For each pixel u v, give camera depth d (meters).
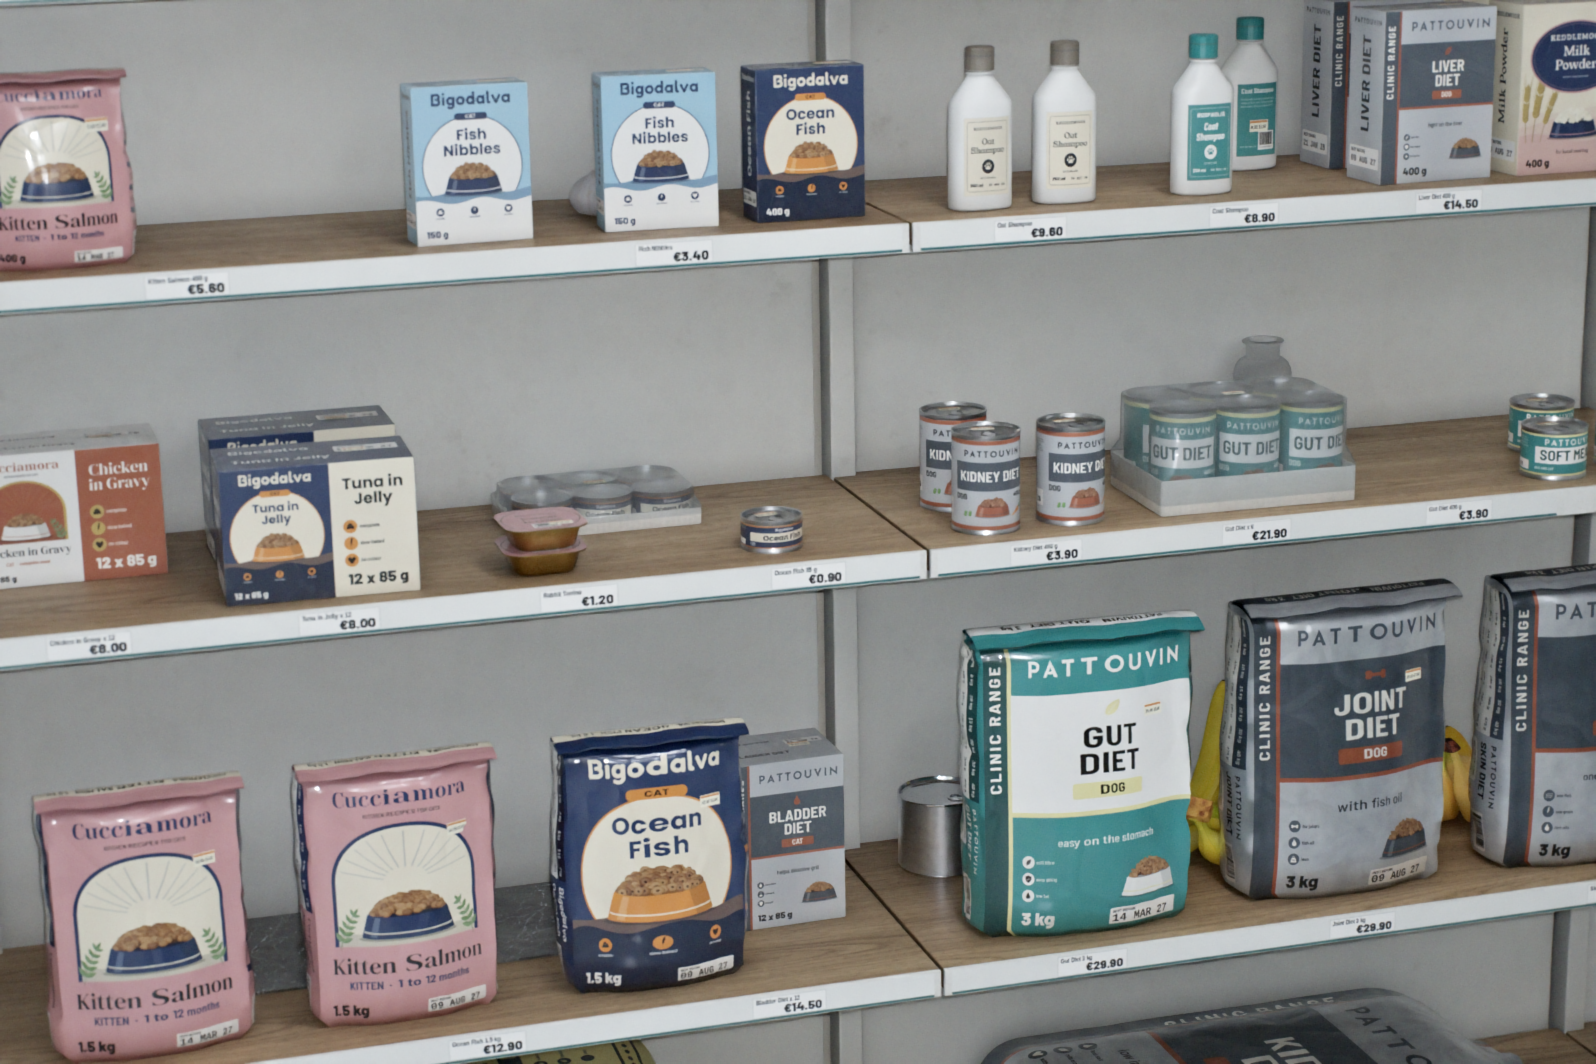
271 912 3.483
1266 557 3.743
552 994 3.254
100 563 3.155
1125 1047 3.715
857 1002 3.278
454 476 3.420
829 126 3.189
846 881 3.555
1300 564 3.759
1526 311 3.764
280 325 3.322
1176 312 3.627
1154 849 3.383
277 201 3.289
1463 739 3.750
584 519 3.161
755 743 3.438
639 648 3.534
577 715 3.532
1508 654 3.491
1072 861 3.348
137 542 3.162
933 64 3.465
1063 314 3.586
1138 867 3.376
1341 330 3.697
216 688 3.401
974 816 3.352
